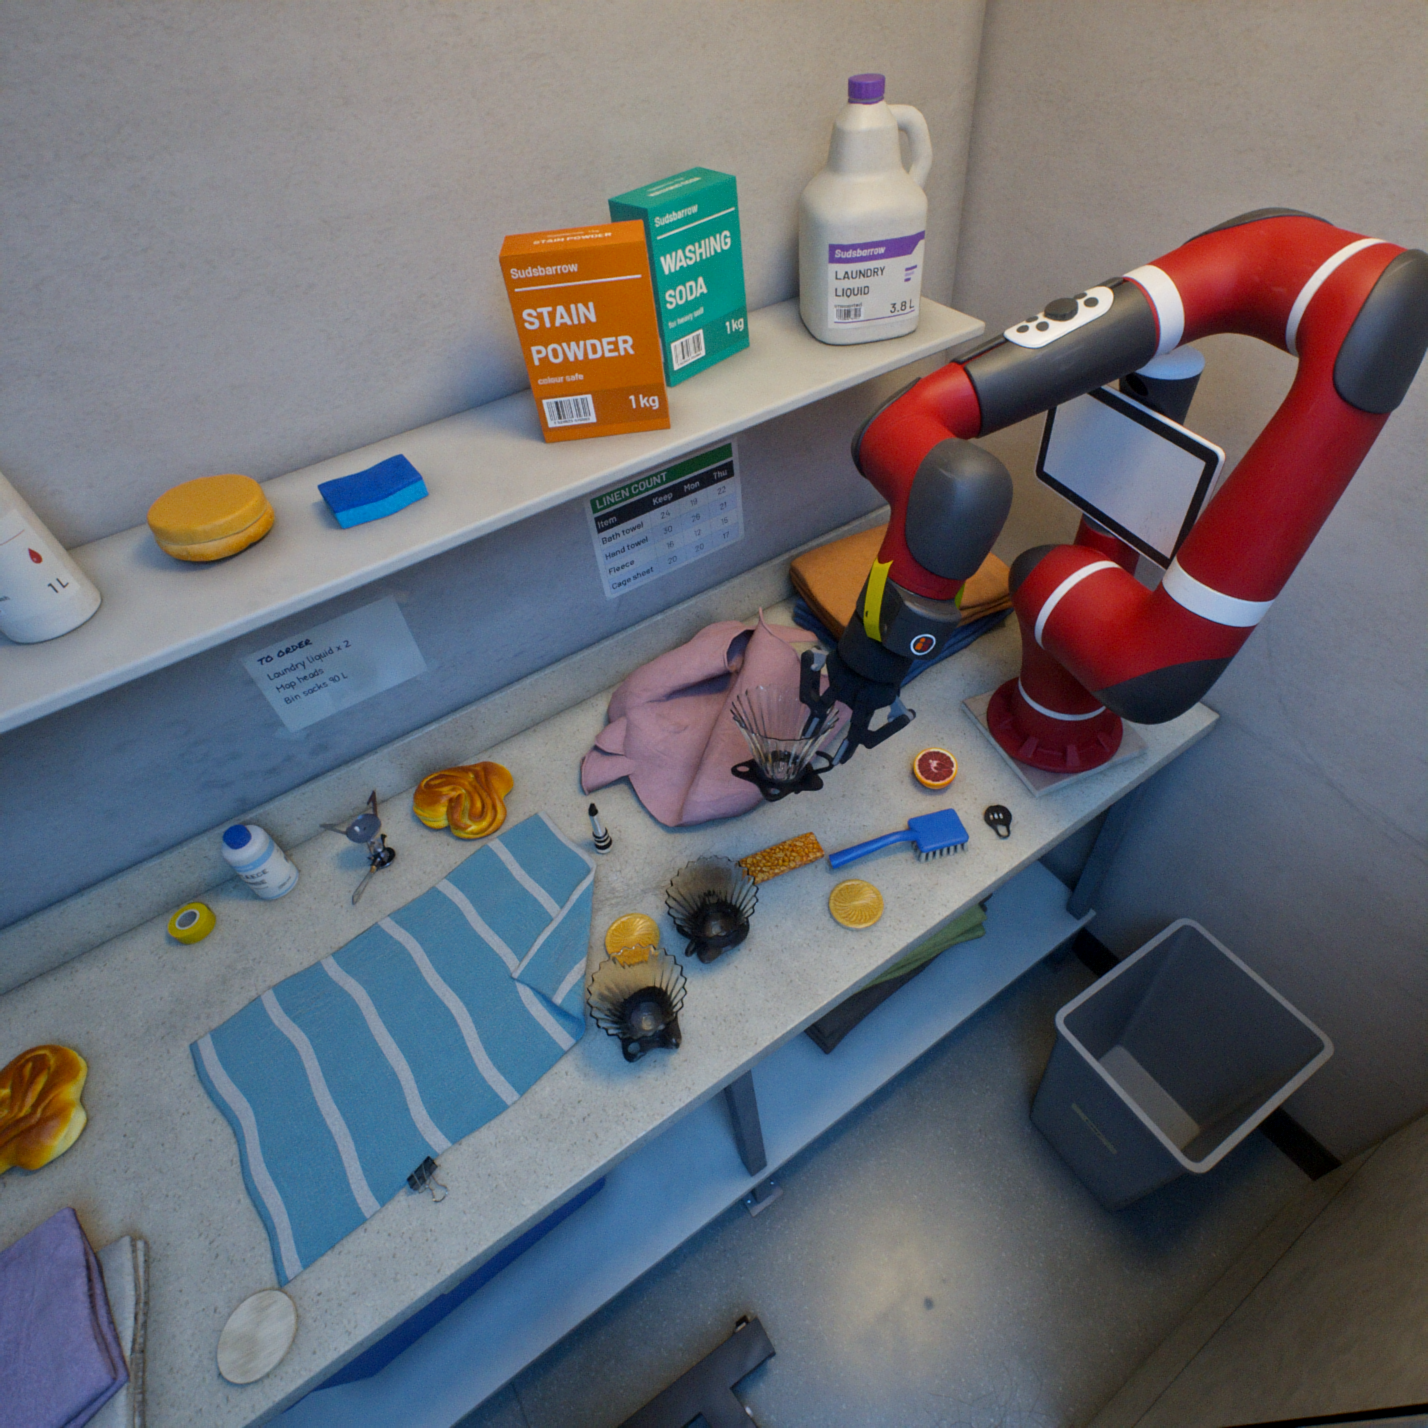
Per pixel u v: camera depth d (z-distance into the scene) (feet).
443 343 3.272
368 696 4.030
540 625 4.387
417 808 4.232
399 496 2.933
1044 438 3.543
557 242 2.783
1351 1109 4.965
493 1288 4.736
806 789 3.082
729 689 4.505
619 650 4.740
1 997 3.762
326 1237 3.001
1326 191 3.003
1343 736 3.915
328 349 3.052
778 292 4.016
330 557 2.793
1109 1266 5.216
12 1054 3.574
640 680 4.409
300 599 2.671
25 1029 3.648
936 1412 4.796
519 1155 3.165
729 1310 5.185
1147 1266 5.204
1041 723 4.139
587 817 4.242
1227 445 3.740
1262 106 3.047
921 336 3.665
